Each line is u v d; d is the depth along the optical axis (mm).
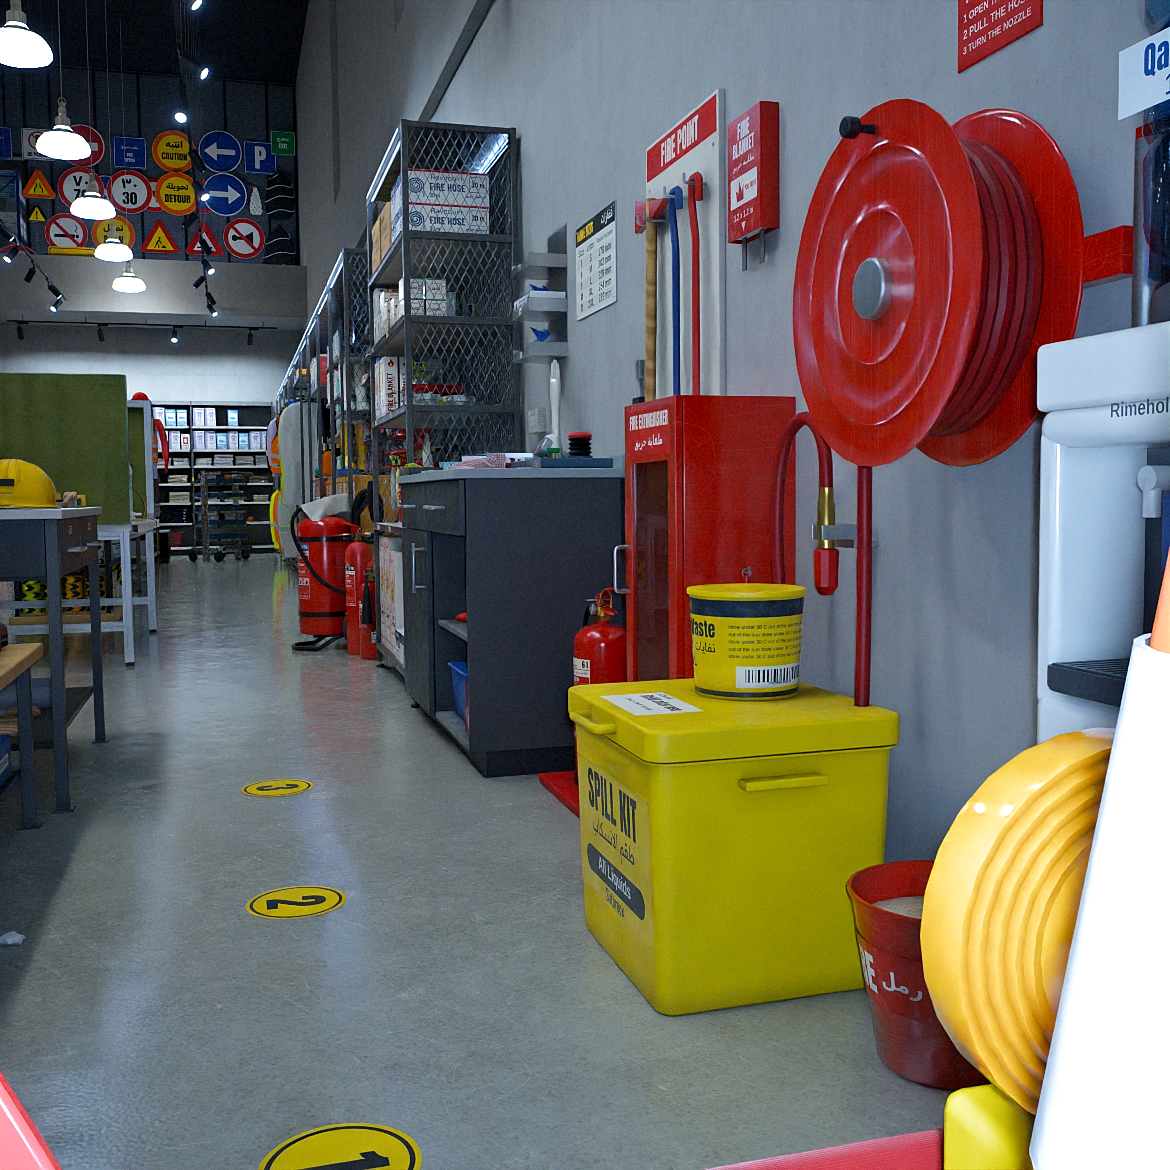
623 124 3446
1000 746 1829
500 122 5256
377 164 8859
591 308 3781
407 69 7329
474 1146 1495
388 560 5365
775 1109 1577
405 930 2246
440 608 3964
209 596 10038
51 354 17218
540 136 4340
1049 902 474
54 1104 1609
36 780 3483
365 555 6156
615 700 2079
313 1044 1780
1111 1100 259
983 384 1632
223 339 17887
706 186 2825
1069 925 477
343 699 4832
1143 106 1031
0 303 15635
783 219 2482
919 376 1646
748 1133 1519
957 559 1923
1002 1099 526
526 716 3464
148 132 17366
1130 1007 258
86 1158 1476
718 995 1876
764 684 2059
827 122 2290
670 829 1828
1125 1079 256
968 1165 516
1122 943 263
